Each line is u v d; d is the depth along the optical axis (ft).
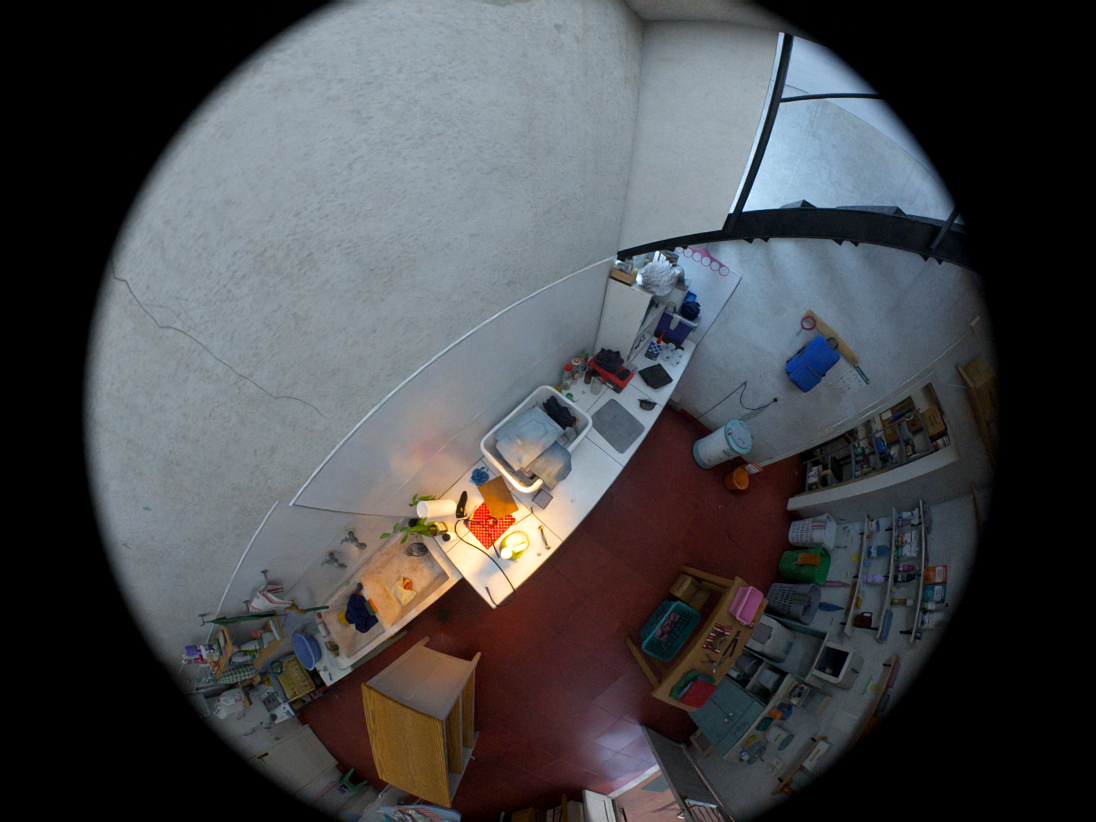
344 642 1.700
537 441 2.827
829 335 1.751
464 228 1.068
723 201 1.116
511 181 0.986
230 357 0.342
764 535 4.441
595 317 3.566
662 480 6.023
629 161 1.363
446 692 1.814
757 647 1.932
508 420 3.234
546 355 3.125
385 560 3.013
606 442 3.655
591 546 5.224
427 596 2.529
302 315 0.634
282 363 0.645
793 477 5.222
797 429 3.402
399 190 0.610
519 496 3.258
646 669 2.222
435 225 0.918
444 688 1.914
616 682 2.851
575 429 3.649
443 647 3.548
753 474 5.657
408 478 2.269
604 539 5.297
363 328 1.005
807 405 2.893
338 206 0.446
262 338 0.481
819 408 2.602
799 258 1.558
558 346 3.229
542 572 4.914
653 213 1.804
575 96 0.529
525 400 3.345
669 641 3.365
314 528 1.453
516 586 2.530
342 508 1.538
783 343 2.826
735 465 5.946
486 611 4.297
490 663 3.376
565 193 1.337
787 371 2.837
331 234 0.517
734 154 0.627
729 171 0.810
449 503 2.851
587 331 3.695
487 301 1.694
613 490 6.010
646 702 2.227
